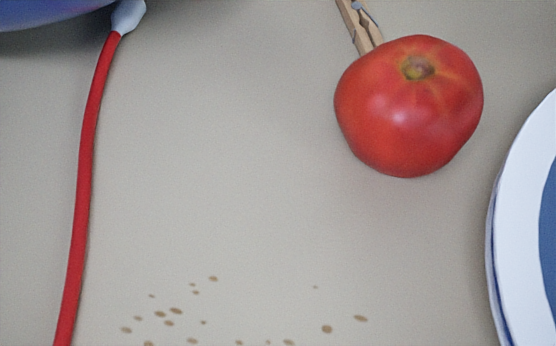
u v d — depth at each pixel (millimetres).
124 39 338
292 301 252
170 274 259
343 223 273
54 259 263
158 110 310
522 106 312
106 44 322
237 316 249
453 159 293
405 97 243
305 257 264
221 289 255
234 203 279
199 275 259
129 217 274
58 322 241
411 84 246
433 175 288
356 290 255
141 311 250
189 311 250
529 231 237
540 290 224
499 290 228
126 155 294
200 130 302
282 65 327
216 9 352
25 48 334
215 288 255
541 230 238
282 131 302
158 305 251
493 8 353
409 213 276
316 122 305
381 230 271
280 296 254
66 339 237
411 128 242
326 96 315
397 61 255
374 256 264
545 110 270
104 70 316
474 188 284
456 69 251
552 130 265
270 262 262
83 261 258
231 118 307
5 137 300
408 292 255
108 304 251
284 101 313
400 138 244
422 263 262
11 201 279
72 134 301
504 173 250
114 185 284
